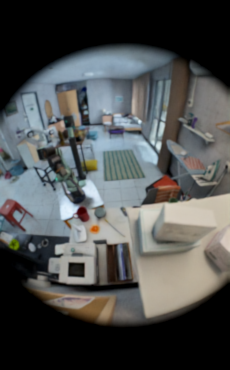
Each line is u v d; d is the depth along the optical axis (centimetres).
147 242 15.7
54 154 37.6
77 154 81.2
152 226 17.7
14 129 186.7
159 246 15.2
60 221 154.0
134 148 328.4
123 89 441.3
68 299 18.3
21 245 73.7
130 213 23.4
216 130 102.5
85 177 98.8
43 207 169.5
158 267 15.5
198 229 12.0
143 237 16.3
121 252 57.0
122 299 24.6
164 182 148.7
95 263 50.0
